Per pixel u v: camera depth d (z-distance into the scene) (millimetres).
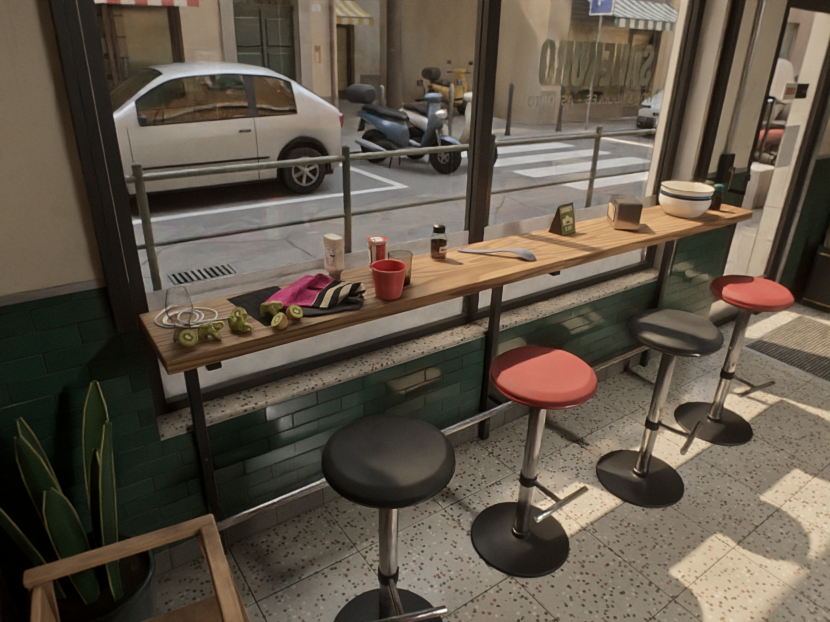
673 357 2252
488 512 2314
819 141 3885
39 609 1057
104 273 1518
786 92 3440
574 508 2365
